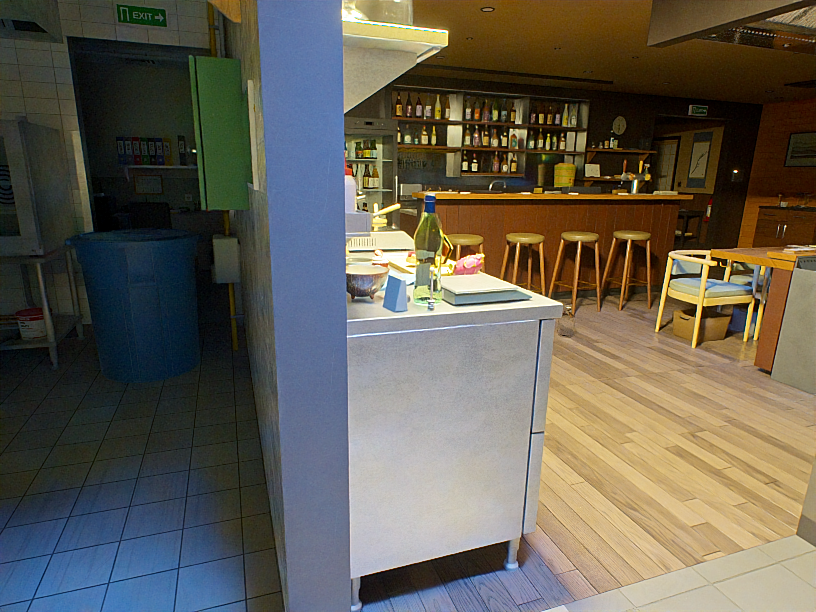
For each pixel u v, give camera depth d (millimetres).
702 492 2112
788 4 2425
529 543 1801
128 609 1501
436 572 1667
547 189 7480
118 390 2986
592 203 5217
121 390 2987
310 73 947
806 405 2951
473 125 6860
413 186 6363
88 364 3374
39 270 3113
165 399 2880
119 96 6242
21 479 2117
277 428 1166
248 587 1588
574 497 2064
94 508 1945
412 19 4167
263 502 1998
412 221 4893
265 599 1545
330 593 1252
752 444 2505
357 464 1348
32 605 1509
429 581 1625
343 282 1067
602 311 4950
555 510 1981
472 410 1427
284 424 1102
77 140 3603
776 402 2985
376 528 1418
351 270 1510
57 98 3507
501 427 1476
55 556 1701
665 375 3365
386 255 2184
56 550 1728
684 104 7934
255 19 950
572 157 7481
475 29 4420
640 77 6384
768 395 3081
